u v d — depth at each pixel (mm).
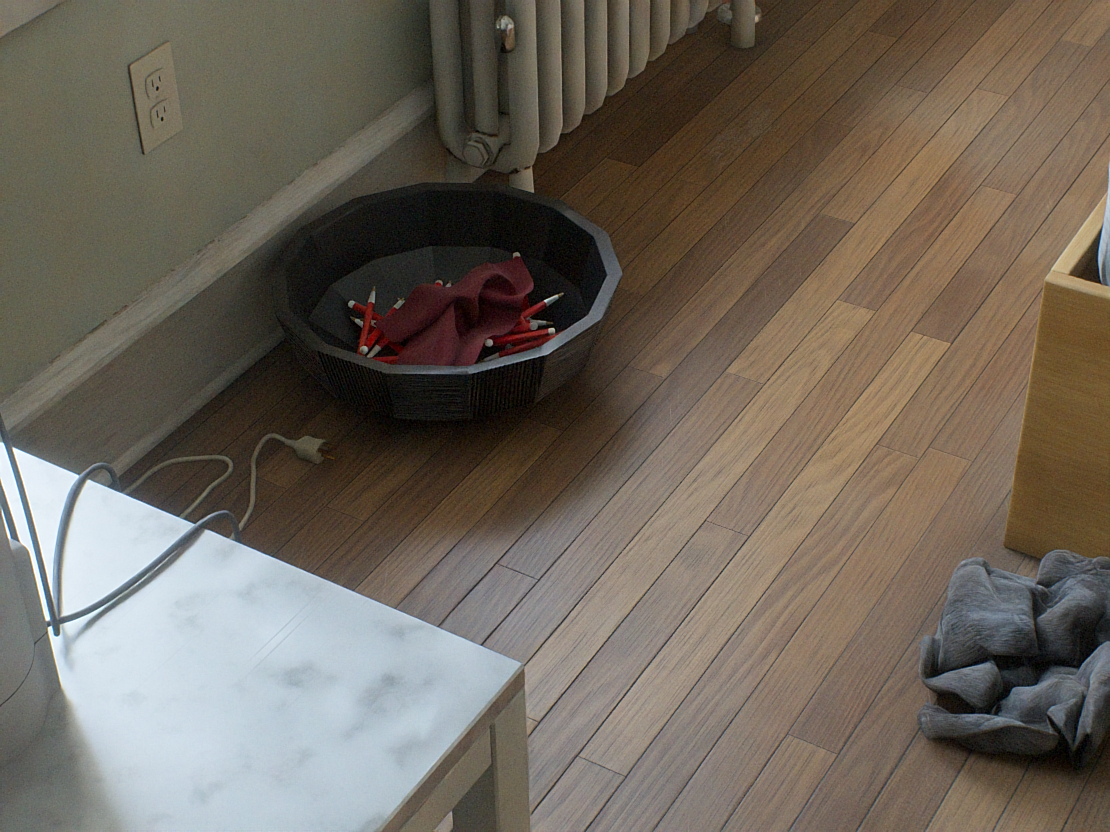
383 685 1019
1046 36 3262
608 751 2034
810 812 1965
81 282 2262
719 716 2070
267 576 1087
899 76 3163
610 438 2443
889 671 2117
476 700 1010
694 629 2174
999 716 2018
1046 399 2128
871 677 2111
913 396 2499
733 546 2280
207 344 2490
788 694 2093
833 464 2395
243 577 1087
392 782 967
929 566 2247
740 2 3201
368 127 2671
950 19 3317
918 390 2508
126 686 1022
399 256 2649
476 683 1019
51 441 2283
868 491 2354
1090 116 3050
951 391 2505
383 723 998
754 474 2383
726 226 2822
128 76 2225
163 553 1096
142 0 2207
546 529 2310
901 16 3329
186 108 2331
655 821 1960
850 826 1950
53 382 2256
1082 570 2134
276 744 989
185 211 2389
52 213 2185
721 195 2888
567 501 2349
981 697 2013
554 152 2995
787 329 2619
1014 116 3055
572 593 2223
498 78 2810
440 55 2672
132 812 955
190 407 2490
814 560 2259
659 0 2901
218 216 2449
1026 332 2603
